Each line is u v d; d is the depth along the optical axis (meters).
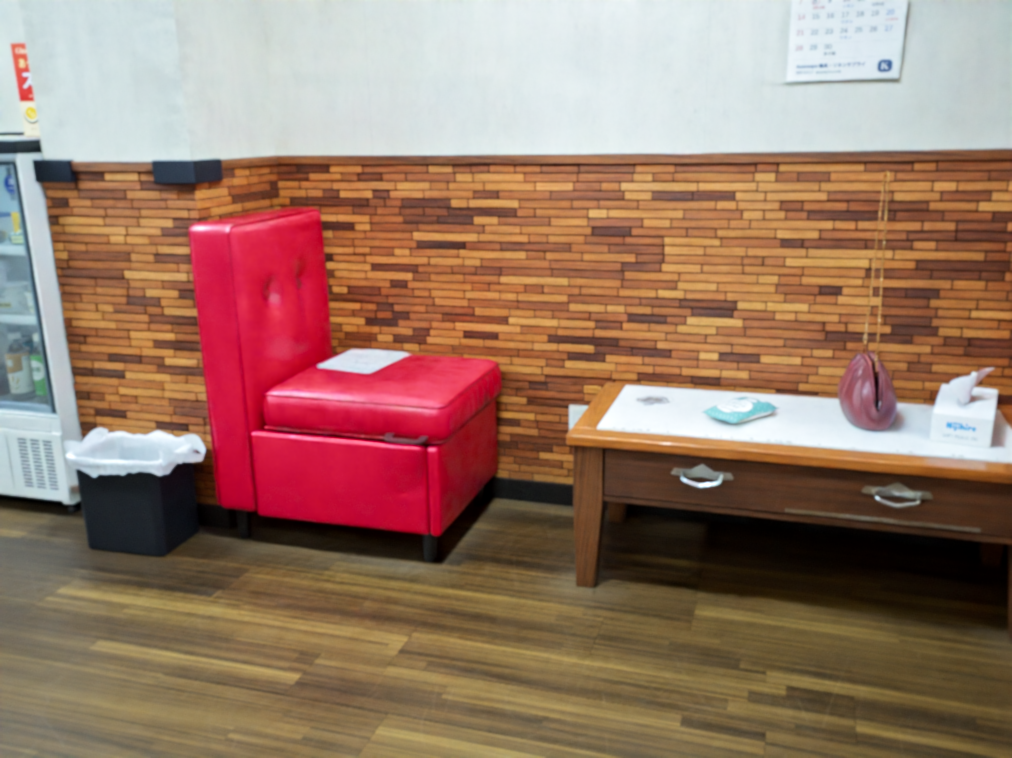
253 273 2.363
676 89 2.356
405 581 2.303
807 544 2.465
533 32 2.425
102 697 1.868
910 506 1.971
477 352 2.697
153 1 2.285
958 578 2.278
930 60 2.175
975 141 2.191
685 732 1.725
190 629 2.107
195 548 2.507
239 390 2.397
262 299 2.415
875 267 2.318
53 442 2.652
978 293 2.266
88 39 2.365
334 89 2.628
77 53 2.385
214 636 2.084
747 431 2.143
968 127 2.188
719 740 1.702
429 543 2.381
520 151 2.515
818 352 2.412
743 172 2.355
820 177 2.301
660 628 2.073
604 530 2.567
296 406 2.357
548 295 2.590
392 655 1.987
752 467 2.050
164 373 2.559
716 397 2.405
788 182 2.329
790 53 2.249
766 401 2.246
